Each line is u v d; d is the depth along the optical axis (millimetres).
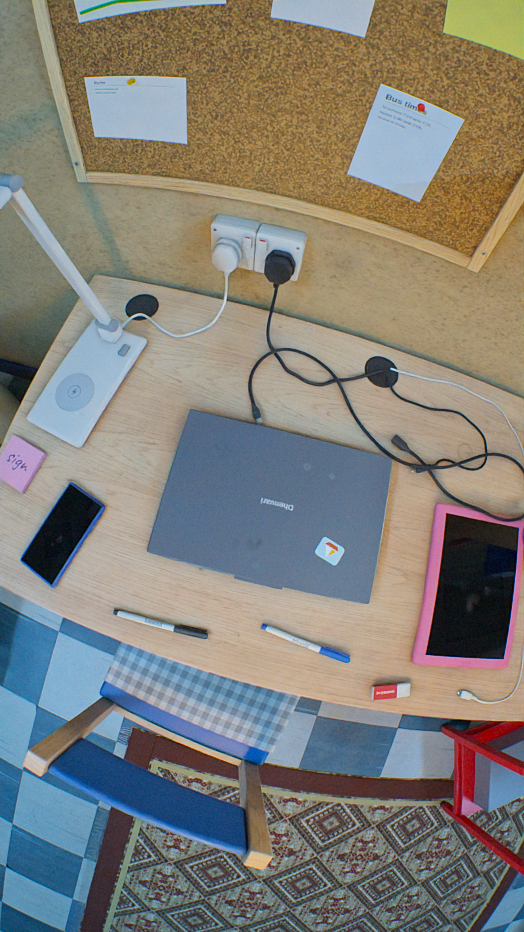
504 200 382
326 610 572
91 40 300
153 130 436
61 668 1159
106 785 435
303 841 965
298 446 630
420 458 642
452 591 568
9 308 1026
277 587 558
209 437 629
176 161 484
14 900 722
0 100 394
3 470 611
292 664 544
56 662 1164
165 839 950
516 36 185
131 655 799
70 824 939
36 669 1148
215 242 603
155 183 523
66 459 633
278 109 375
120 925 746
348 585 562
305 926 787
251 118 396
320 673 540
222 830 425
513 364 666
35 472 620
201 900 842
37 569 561
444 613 556
